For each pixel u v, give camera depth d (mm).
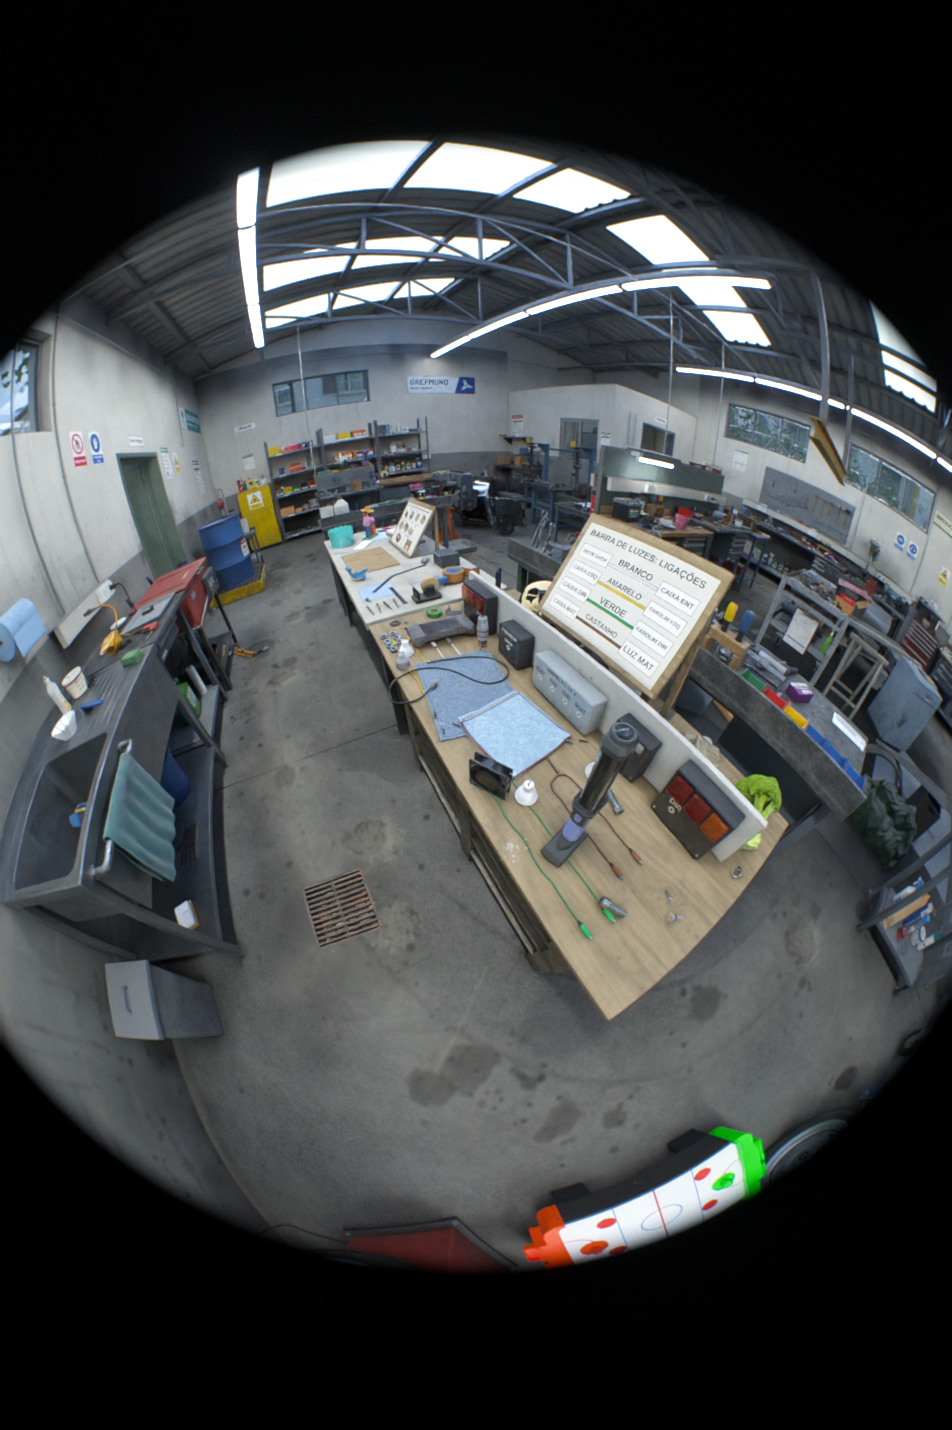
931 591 1359
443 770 1176
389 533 2222
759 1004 673
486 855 1093
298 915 1169
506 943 1107
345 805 1586
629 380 4921
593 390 3775
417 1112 588
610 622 787
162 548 2610
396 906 1228
